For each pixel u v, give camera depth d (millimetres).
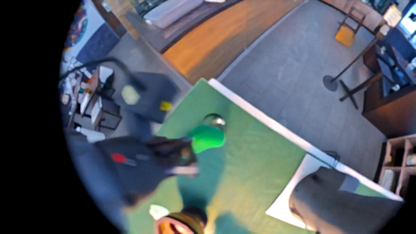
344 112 1227
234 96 498
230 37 1126
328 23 2233
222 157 384
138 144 69
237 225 253
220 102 483
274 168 366
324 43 1821
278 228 241
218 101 484
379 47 1313
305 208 212
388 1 1264
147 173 58
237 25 1093
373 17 1983
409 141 491
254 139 416
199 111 464
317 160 360
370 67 1553
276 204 291
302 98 1326
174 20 674
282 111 1258
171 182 319
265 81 1428
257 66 1532
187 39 701
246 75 1468
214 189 325
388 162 692
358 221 59
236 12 947
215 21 818
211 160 377
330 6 2962
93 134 702
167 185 310
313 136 1120
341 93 1353
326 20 2303
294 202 264
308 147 398
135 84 66
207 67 1096
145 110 67
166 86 92
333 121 1183
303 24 2081
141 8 1187
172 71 1523
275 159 381
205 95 497
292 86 1398
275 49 1683
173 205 269
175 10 618
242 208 292
